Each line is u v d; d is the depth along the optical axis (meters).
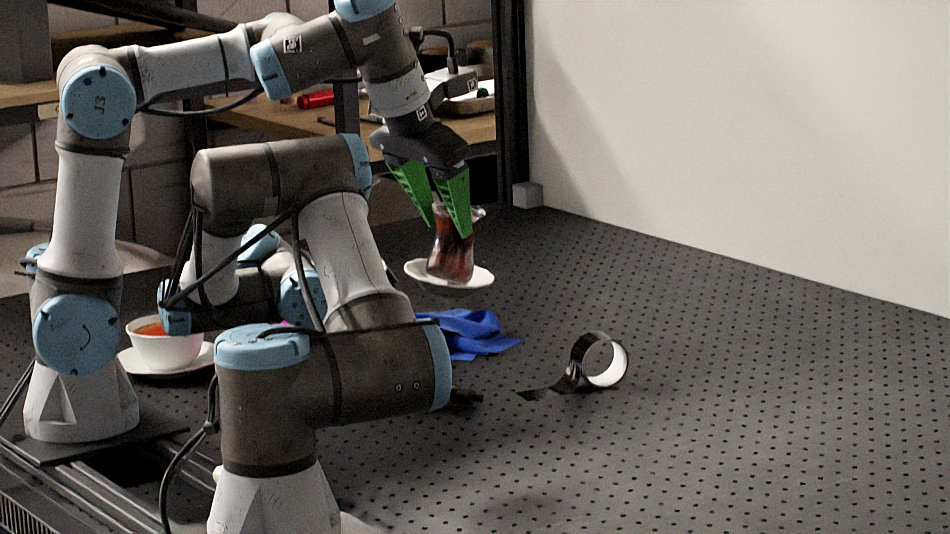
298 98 4.164
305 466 1.947
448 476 2.247
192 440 1.954
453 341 2.686
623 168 3.276
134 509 2.118
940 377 2.511
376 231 3.342
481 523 2.114
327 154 2.092
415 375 1.961
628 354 2.649
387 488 2.219
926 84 2.708
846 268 2.895
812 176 2.919
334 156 2.093
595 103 3.307
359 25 2.152
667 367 2.595
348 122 3.781
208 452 2.261
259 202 2.070
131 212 4.304
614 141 3.283
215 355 1.932
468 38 4.709
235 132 4.404
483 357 2.661
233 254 2.074
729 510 2.121
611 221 3.327
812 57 2.876
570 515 2.124
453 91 2.239
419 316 2.745
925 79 2.708
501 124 3.470
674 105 3.144
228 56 2.238
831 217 2.901
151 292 3.031
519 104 3.455
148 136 4.286
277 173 2.070
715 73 3.052
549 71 3.395
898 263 2.808
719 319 2.785
